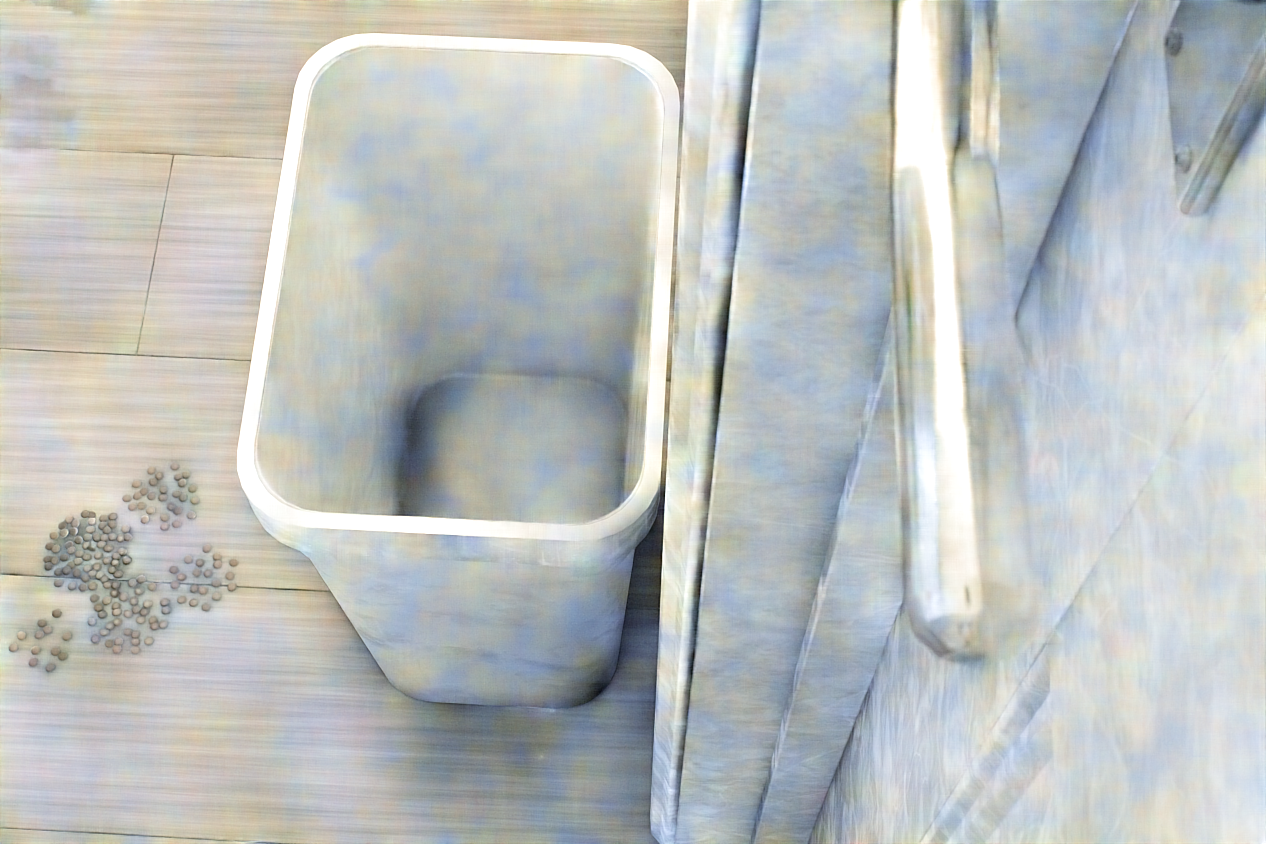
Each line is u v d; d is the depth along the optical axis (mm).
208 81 1522
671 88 1056
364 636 1176
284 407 1018
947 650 248
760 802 1076
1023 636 248
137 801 1270
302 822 1263
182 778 1277
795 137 471
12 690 1304
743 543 721
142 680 1306
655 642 1316
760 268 531
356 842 1258
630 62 1066
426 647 1165
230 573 1337
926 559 249
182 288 1440
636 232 1194
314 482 1093
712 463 669
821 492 672
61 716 1296
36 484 1370
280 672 1308
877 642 780
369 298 1233
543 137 1136
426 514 1353
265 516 952
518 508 1355
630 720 1292
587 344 1352
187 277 1444
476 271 1275
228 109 1510
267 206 1471
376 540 955
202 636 1320
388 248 1236
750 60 453
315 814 1266
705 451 660
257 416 970
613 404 1390
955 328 258
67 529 1355
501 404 1391
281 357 1008
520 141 1141
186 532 1354
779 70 446
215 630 1322
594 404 1390
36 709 1298
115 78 1524
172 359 1414
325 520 945
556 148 1146
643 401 1020
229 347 1418
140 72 1526
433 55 1073
